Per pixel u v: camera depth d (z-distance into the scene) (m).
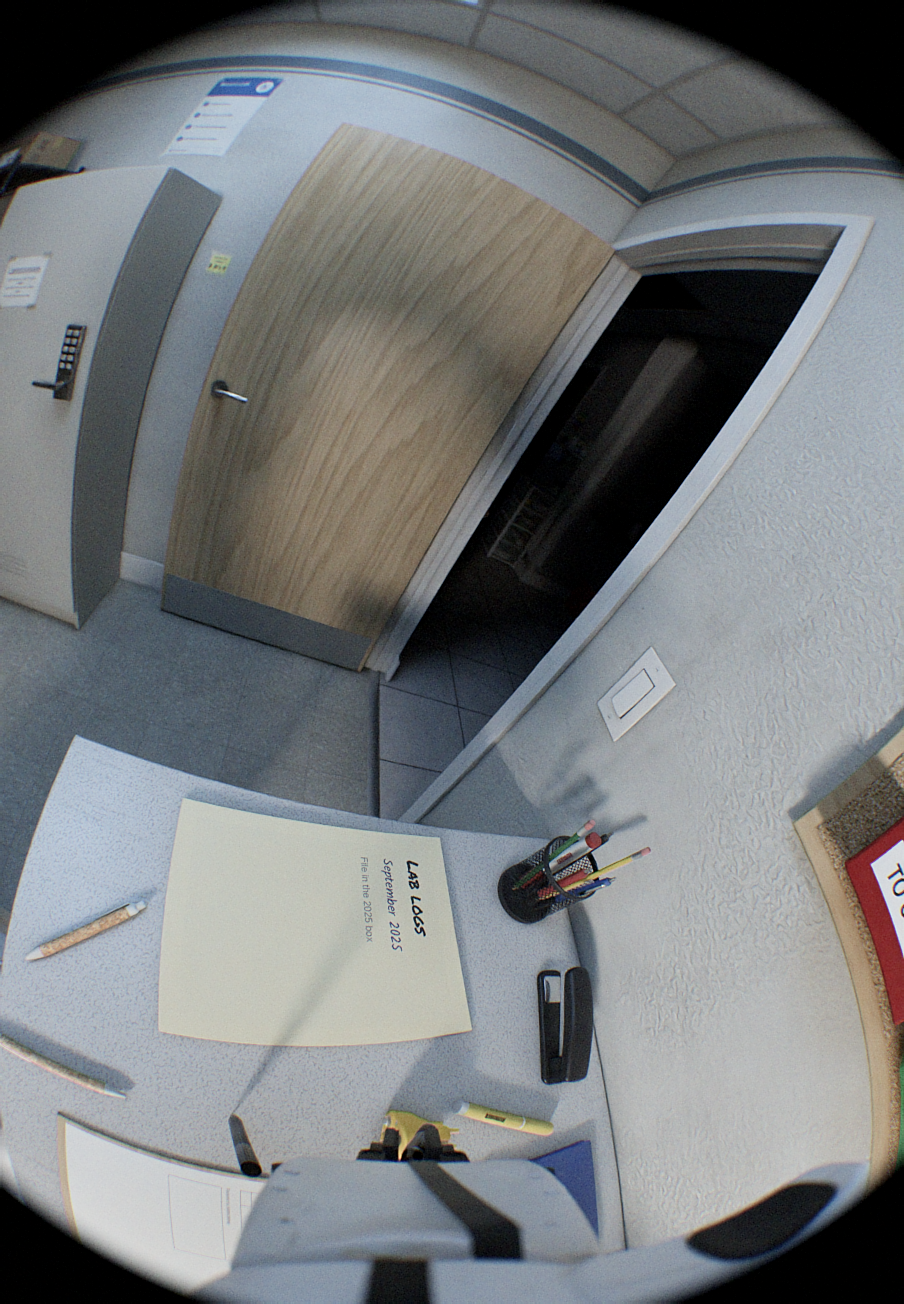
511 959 0.411
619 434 2.777
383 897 0.399
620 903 0.435
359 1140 0.197
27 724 0.953
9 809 0.756
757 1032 0.211
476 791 0.814
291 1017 0.266
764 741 0.344
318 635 1.803
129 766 0.358
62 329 0.579
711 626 0.445
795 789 0.296
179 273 0.796
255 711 1.538
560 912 0.489
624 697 0.536
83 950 0.212
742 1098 0.172
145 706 1.286
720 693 0.411
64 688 1.123
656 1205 0.125
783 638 0.351
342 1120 0.209
